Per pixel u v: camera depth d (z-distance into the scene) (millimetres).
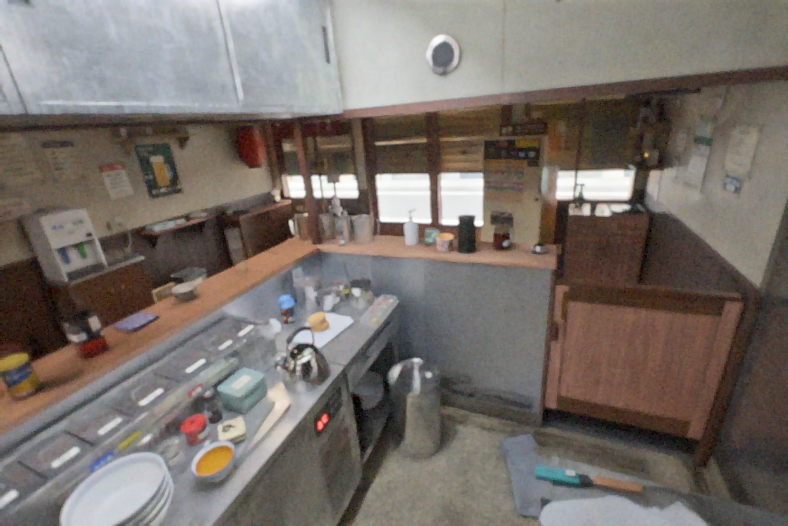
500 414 2160
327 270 2294
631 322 1692
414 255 1972
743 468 1472
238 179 4522
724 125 1888
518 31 1448
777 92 1448
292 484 1220
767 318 1399
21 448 979
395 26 1622
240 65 1146
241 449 1126
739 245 1648
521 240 3446
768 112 1500
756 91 1604
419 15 1568
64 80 759
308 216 2194
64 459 942
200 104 1051
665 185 2796
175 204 3782
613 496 898
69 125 1047
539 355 1924
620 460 1855
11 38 659
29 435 1017
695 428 1742
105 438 992
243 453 1105
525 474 1806
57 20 740
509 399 2101
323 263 2286
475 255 1878
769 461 1315
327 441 1416
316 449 1354
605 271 3385
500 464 1886
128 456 939
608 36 1344
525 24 1431
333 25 1728
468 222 1831
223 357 1327
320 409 1359
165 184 3662
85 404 1141
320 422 1360
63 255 2742
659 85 1332
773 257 1398
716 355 1591
